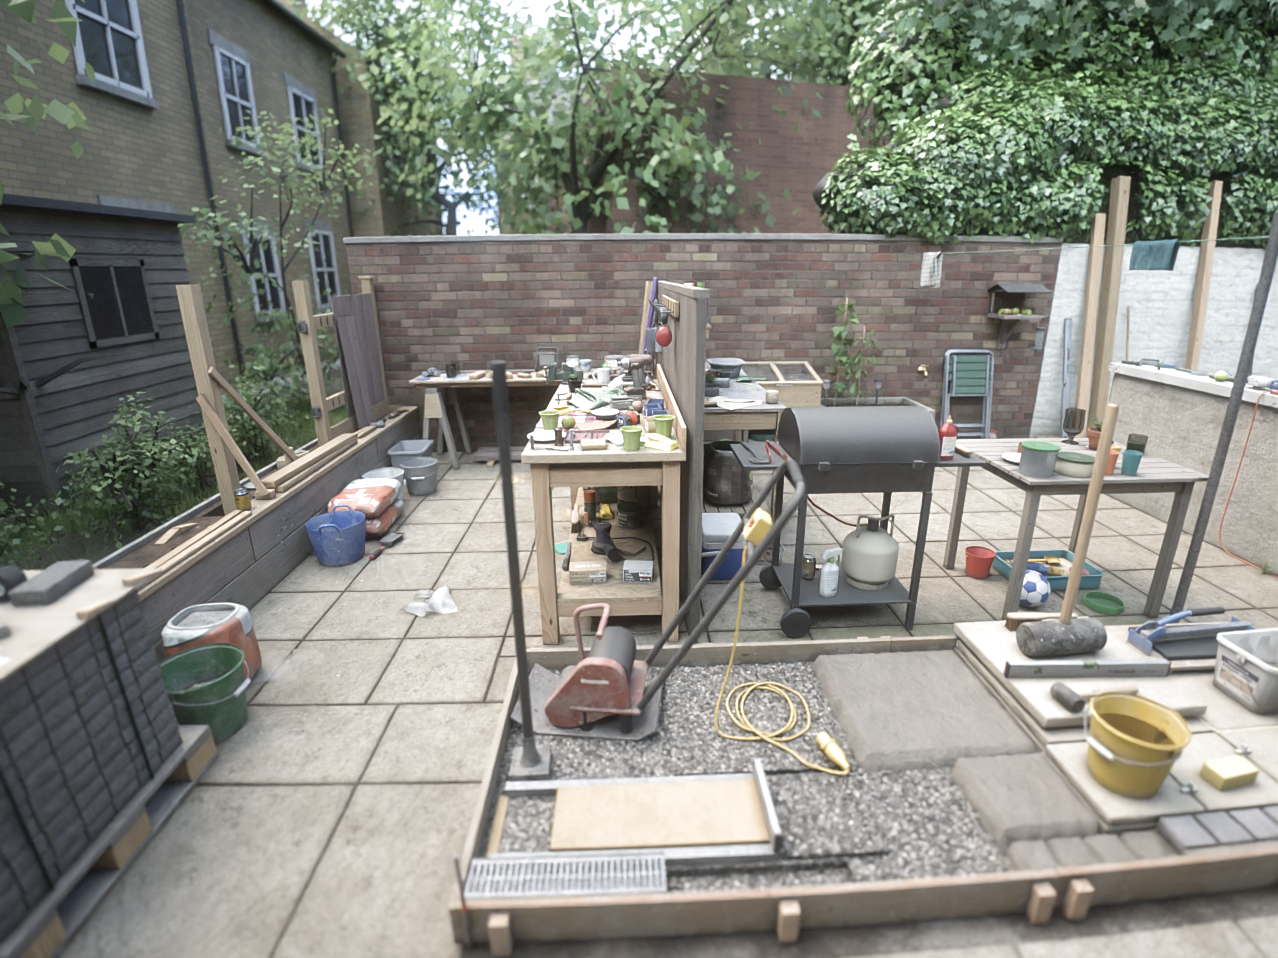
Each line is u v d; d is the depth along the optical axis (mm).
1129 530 3916
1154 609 2888
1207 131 5078
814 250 5366
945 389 5676
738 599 3137
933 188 5068
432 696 2421
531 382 5093
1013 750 2004
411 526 4068
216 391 3144
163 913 1550
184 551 2625
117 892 1600
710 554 3265
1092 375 5802
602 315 5461
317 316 4279
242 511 3107
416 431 5604
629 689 2219
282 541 3352
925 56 5826
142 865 1682
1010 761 1928
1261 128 5124
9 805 1359
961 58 5956
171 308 5260
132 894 1596
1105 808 1716
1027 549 2757
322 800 1924
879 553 2816
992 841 1717
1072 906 1510
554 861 1597
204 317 3052
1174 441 3959
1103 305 5492
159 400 5122
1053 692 2075
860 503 4423
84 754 1579
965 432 5925
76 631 1570
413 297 5345
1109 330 5481
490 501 4506
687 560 2719
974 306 5565
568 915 1483
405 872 1687
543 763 1989
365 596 3181
